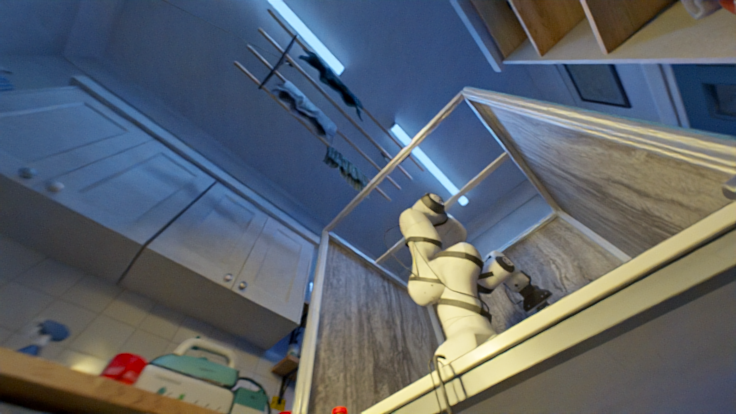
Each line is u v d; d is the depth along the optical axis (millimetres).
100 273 1155
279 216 1890
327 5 1903
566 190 1092
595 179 773
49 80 1660
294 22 1894
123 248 1093
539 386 473
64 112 1244
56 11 1632
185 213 1353
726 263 289
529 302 1051
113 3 1812
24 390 504
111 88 1996
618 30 872
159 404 593
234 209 1653
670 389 510
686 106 1425
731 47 619
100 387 546
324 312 1046
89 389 533
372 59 2094
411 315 1538
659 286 318
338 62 2048
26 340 904
